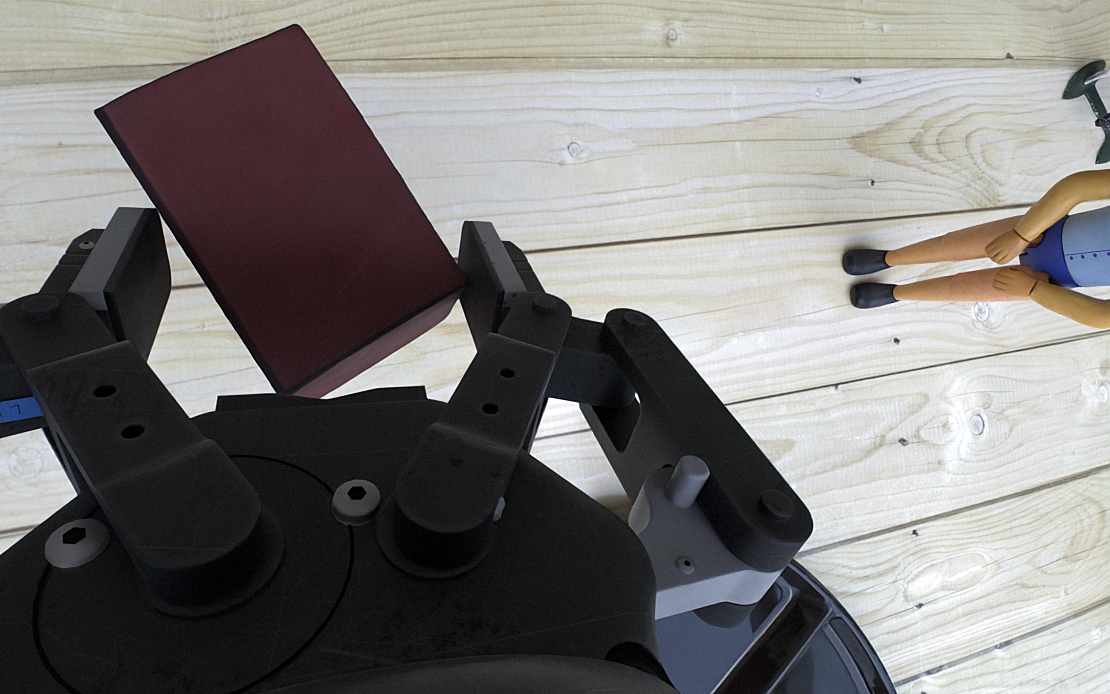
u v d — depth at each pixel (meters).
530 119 0.239
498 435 0.081
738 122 0.263
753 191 0.265
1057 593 0.311
